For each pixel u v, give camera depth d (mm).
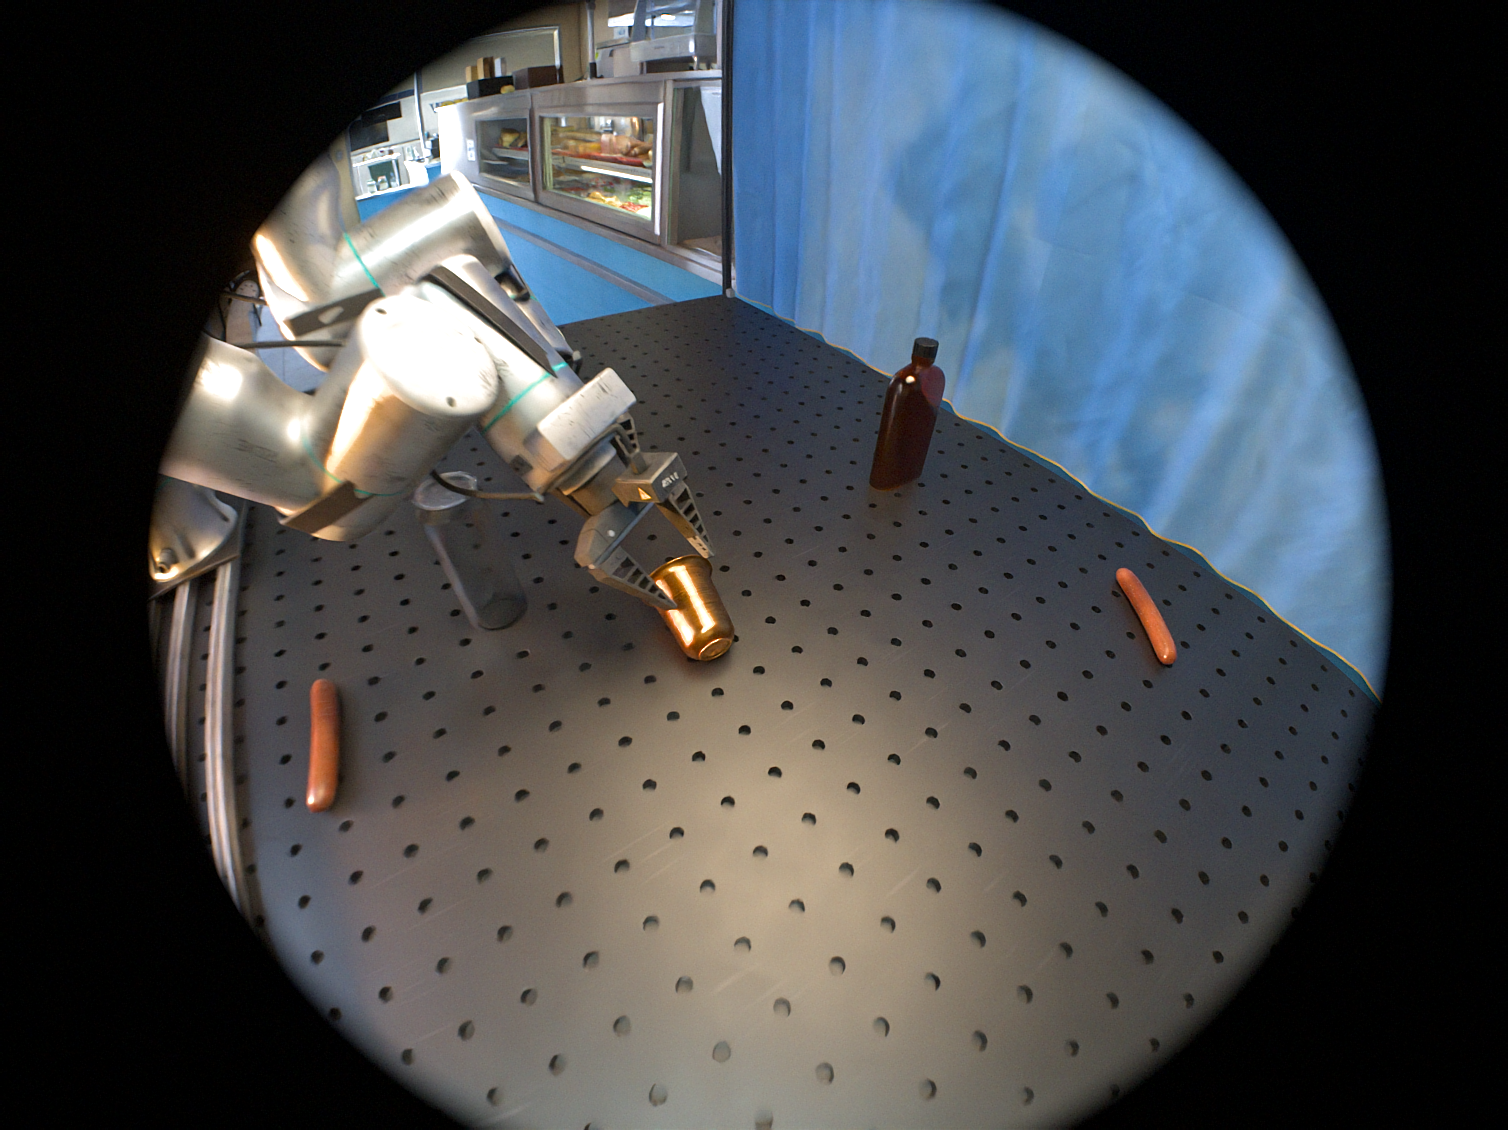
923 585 661
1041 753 504
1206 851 432
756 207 1235
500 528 706
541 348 429
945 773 487
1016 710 538
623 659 564
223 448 304
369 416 327
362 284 408
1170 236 590
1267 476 609
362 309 418
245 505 687
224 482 322
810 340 1212
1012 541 729
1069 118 615
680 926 390
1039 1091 311
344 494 376
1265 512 624
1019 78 644
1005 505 788
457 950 364
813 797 467
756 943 384
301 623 575
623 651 571
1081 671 575
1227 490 665
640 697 532
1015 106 672
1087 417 797
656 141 1709
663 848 431
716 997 357
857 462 853
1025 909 403
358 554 660
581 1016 342
